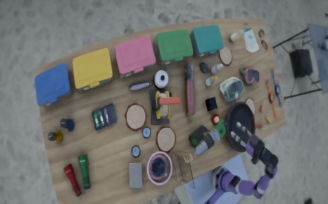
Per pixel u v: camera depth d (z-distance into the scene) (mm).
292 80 2389
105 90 982
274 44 2309
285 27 2440
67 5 1624
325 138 2700
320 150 2611
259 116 1236
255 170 2087
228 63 1177
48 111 896
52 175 885
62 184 897
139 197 1000
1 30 1398
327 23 3202
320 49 1613
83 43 1660
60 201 888
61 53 1600
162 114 956
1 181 1357
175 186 1053
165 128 1047
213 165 1119
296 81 2423
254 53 1258
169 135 1051
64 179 902
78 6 1655
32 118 1500
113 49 1001
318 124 2608
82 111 946
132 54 933
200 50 1032
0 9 1384
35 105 1514
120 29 1757
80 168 929
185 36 1011
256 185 824
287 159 2271
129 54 929
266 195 2130
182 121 1081
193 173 1083
